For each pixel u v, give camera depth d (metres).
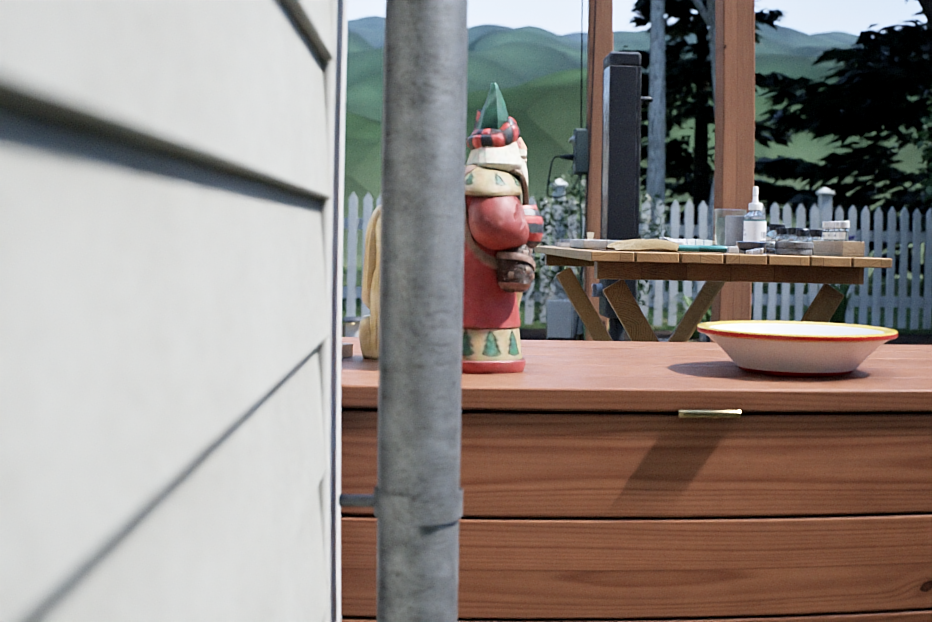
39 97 0.236
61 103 0.250
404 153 0.916
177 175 0.406
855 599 1.171
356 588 1.158
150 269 0.358
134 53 0.314
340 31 0.955
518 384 1.168
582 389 1.148
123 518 0.305
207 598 0.446
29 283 0.246
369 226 1.378
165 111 0.350
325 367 0.924
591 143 4.598
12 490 0.226
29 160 0.250
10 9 0.214
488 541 1.158
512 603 1.162
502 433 1.151
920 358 1.487
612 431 1.154
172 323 0.383
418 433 0.926
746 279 2.033
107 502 0.292
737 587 1.167
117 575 0.329
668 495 1.159
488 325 1.257
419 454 0.927
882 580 1.170
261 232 0.599
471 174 1.258
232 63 0.480
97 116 0.279
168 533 0.395
